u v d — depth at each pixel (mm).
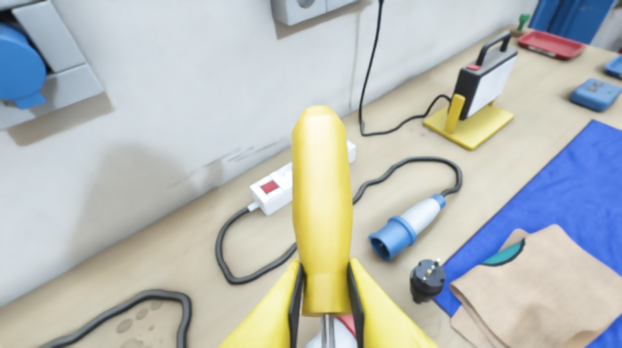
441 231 514
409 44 749
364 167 623
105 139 433
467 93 589
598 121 674
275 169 634
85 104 395
